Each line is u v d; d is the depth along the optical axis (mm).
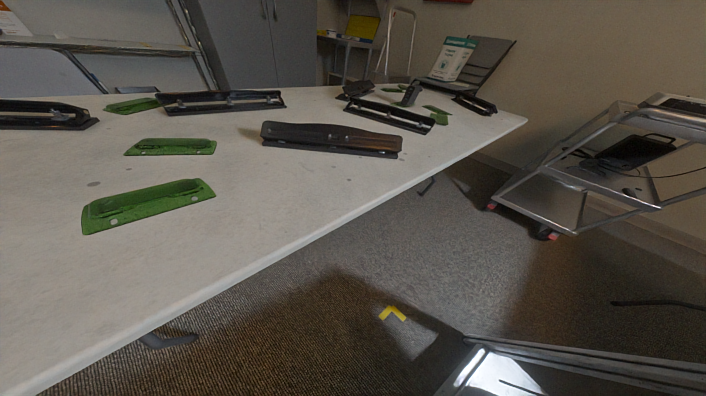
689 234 1286
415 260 962
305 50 1781
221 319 678
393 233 1078
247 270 200
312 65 1928
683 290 1029
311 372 603
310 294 778
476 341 653
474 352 608
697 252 1284
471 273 946
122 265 185
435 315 777
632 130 1212
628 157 1025
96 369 552
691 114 800
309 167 354
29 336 141
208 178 296
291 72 1855
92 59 1365
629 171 1069
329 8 2009
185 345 614
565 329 799
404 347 683
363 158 405
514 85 1467
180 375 563
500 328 771
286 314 715
